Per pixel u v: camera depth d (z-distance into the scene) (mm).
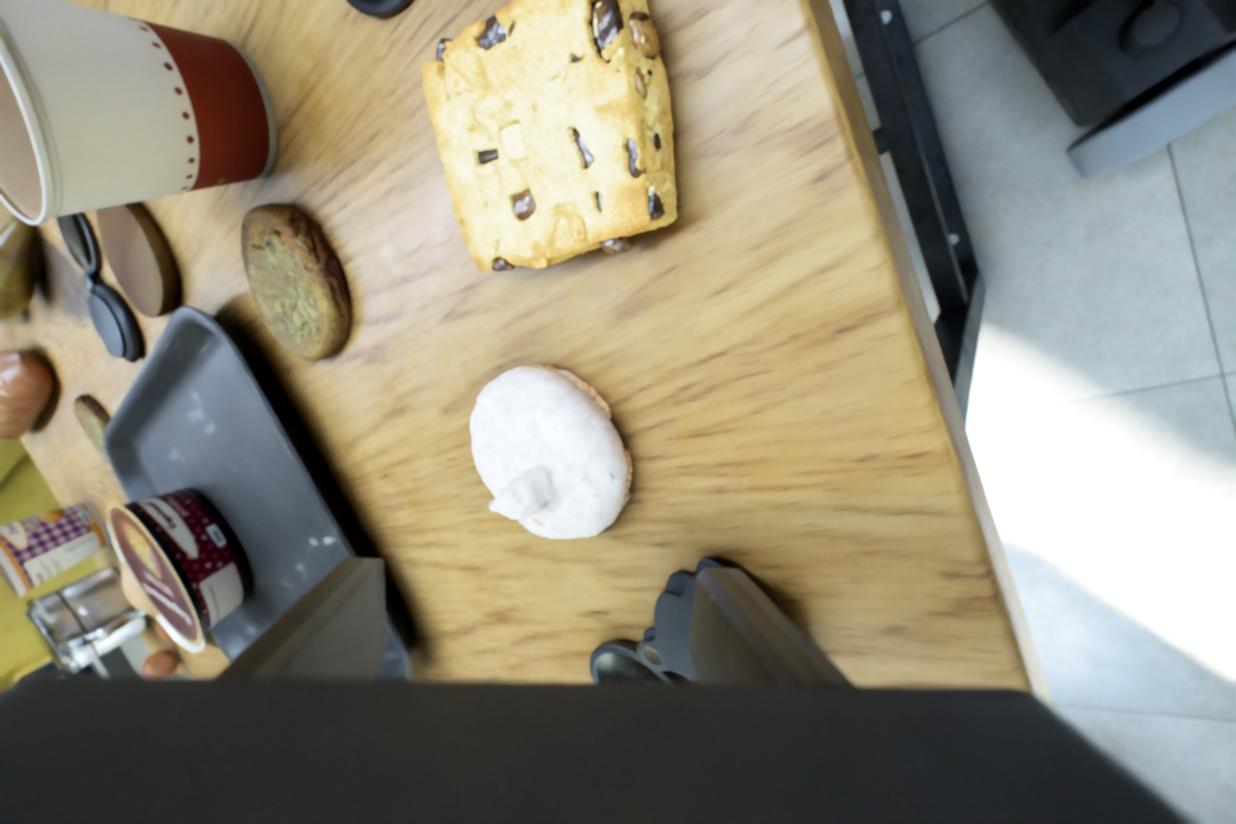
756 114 151
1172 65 587
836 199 148
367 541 366
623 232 166
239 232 314
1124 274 822
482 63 172
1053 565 1013
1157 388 848
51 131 195
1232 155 725
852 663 198
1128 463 900
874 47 678
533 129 168
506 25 164
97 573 832
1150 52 587
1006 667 169
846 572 186
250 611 548
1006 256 888
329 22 221
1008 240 880
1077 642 1038
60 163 201
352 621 95
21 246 485
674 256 179
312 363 322
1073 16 627
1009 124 830
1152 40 564
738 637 90
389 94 218
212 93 236
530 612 294
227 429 415
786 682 74
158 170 231
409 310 259
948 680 180
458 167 189
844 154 144
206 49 239
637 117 151
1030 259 874
